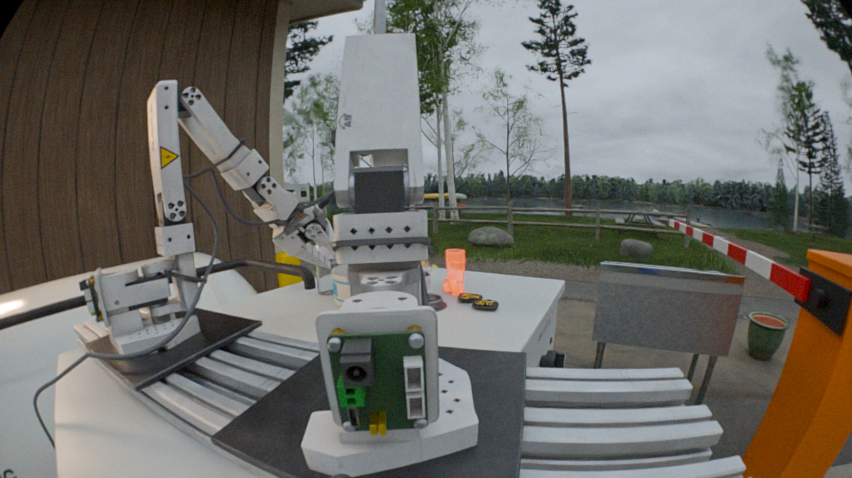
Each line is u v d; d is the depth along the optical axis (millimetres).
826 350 452
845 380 354
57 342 339
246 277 1663
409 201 191
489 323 393
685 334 1249
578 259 5455
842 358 371
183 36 1071
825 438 377
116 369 177
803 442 438
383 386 109
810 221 16332
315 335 365
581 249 6613
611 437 141
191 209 1343
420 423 111
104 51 735
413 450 130
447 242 7735
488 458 133
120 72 850
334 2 1587
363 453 121
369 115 188
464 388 171
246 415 158
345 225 177
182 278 257
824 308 486
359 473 123
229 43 1315
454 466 129
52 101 585
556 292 506
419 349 107
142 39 885
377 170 178
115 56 796
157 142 217
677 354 1973
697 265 4688
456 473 125
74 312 409
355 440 126
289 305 473
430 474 125
